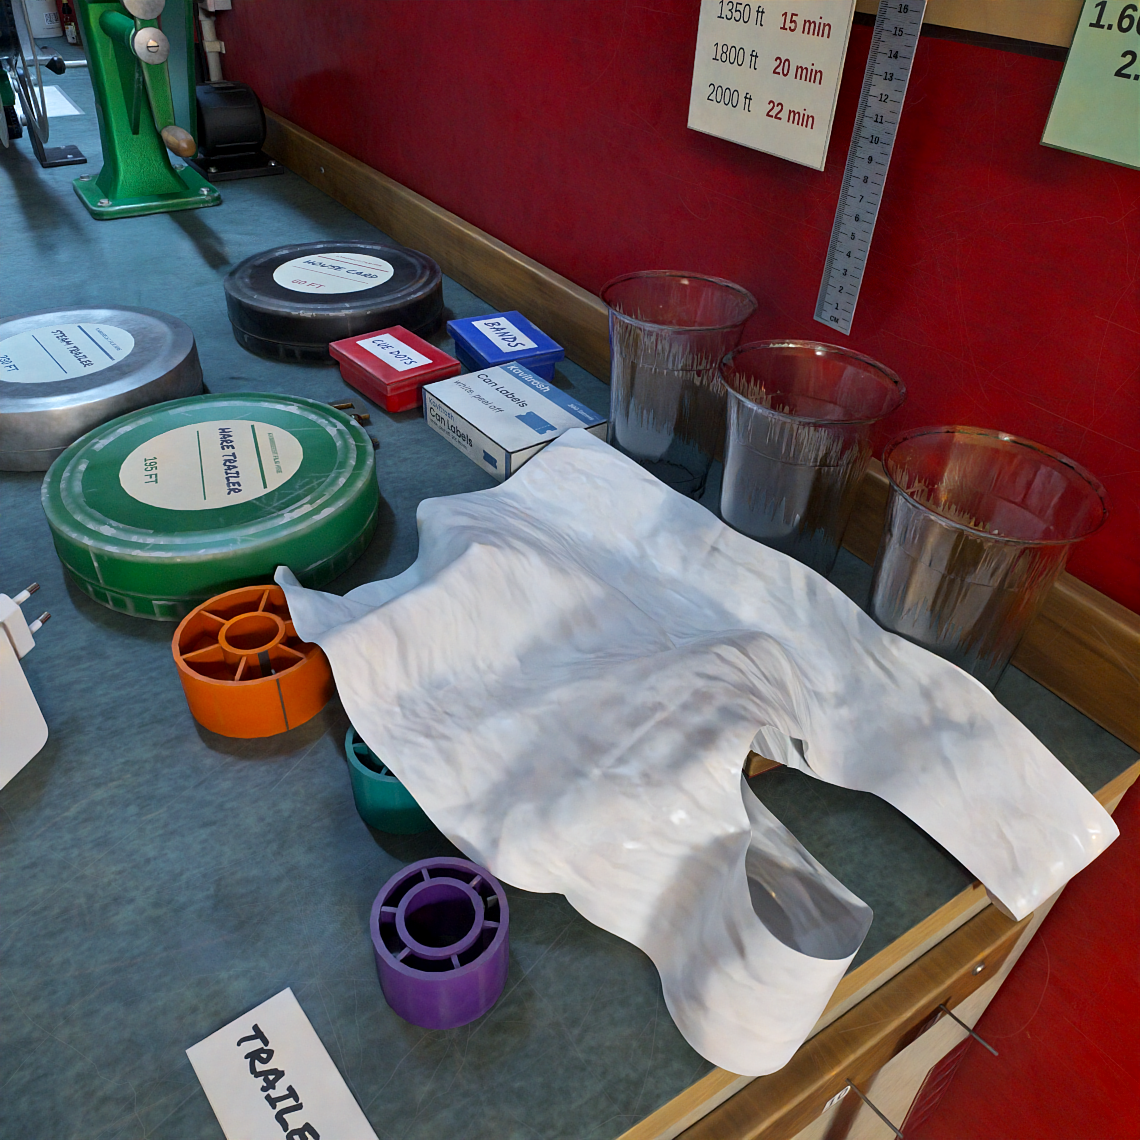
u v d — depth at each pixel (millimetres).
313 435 577
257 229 1055
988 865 372
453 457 654
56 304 855
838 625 459
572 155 730
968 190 454
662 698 368
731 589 513
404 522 586
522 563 474
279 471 540
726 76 538
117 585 487
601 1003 338
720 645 396
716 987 309
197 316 843
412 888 335
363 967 346
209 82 1219
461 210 918
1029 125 418
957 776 385
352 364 710
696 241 637
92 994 332
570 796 351
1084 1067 560
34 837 385
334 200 1161
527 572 472
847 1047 372
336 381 744
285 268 818
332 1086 309
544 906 370
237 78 1415
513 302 848
